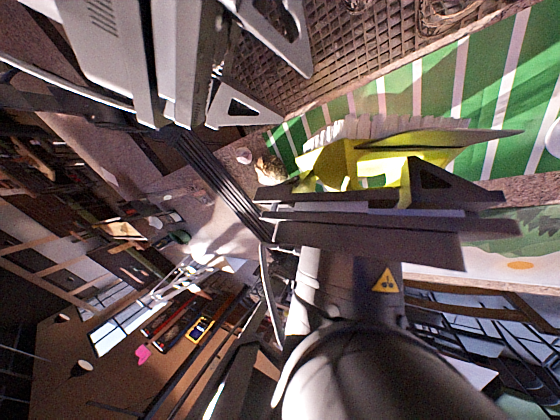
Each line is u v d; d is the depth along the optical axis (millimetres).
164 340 4134
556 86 192
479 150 251
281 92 399
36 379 4199
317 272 71
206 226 815
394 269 65
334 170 100
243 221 603
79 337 5342
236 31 78
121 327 5304
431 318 1351
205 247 1001
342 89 274
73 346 5010
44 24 471
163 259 5709
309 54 67
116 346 4558
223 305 4617
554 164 229
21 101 246
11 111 3360
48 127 991
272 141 384
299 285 78
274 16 329
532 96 203
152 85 63
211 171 504
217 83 77
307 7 302
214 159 486
